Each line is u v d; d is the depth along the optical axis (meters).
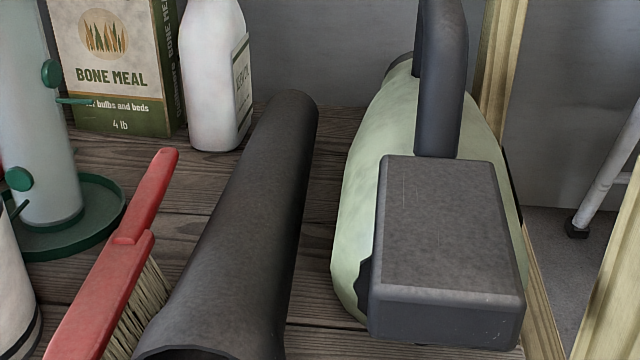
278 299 0.423
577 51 0.802
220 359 0.452
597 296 0.336
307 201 0.643
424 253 0.325
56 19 0.696
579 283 0.788
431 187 0.381
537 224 0.898
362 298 0.421
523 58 0.815
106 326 0.409
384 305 0.304
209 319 0.364
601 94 0.831
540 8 0.778
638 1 0.760
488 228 0.345
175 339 0.350
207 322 0.361
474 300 0.297
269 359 0.368
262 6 0.816
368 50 0.833
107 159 0.715
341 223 0.433
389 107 0.523
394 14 0.802
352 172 0.478
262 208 0.490
